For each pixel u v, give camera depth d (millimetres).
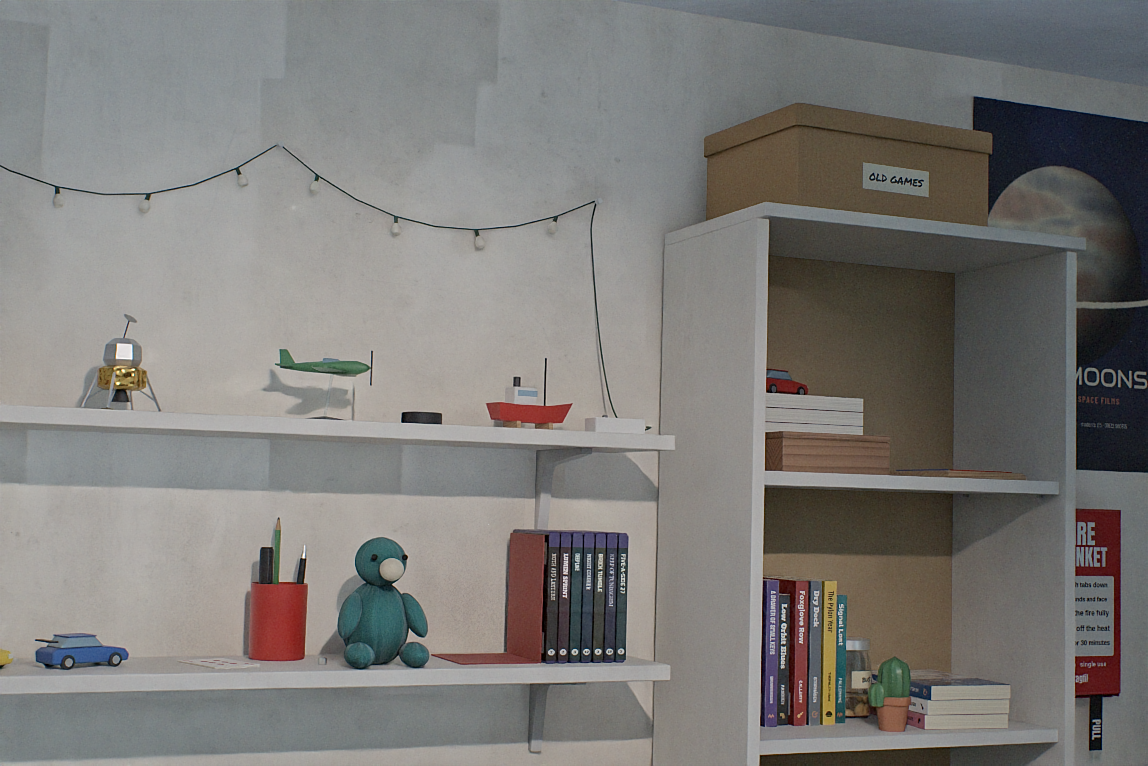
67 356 2000
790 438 2114
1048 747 2246
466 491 2197
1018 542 2329
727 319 2129
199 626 2046
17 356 1977
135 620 2015
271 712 2076
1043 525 2280
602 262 2298
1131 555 2648
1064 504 2242
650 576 2300
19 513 1968
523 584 2128
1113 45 2484
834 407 2234
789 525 2360
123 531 2015
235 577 2067
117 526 2013
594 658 2084
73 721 1979
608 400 2289
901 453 2444
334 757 2105
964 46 2511
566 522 2253
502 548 2213
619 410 2295
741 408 2081
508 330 2235
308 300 2125
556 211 2274
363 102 2170
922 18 2374
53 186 1995
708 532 2147
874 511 2419
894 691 2154
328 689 2107
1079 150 2649
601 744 2255
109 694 1998
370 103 2174
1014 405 2353
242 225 2096
